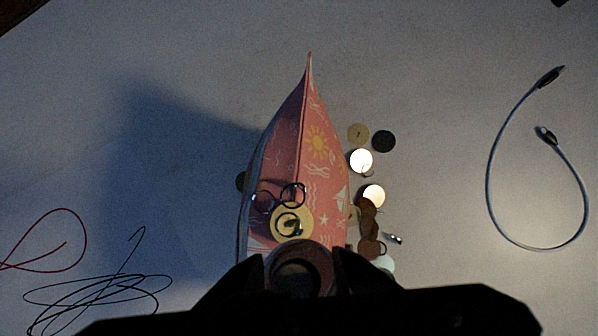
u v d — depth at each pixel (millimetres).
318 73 543
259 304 90
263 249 289
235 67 547
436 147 530
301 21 550
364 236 519
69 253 532
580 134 525
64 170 542
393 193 526
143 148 542
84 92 551
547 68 534
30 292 529
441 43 541
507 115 530
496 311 83
